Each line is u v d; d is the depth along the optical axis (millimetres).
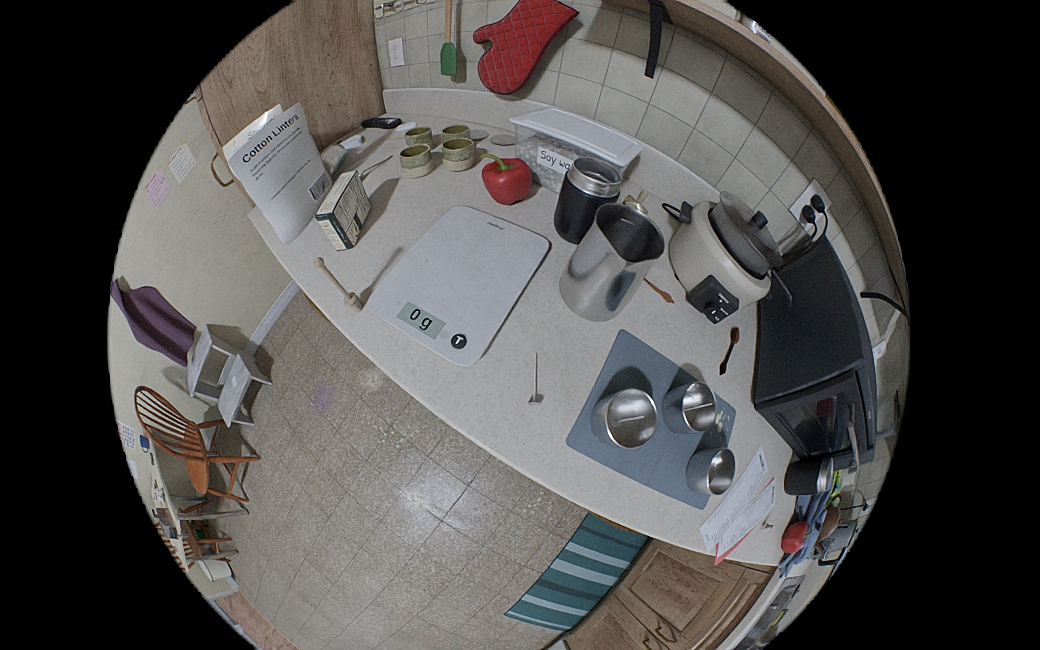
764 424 276
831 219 134
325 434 1023
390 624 612
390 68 406
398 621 636
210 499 596
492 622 704
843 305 110
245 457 772
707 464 218
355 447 1022
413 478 1001
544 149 337
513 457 256
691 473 238
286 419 1014
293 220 323
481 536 921
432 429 1095
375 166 436
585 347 307
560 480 249
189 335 528
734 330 333
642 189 455
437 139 484
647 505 237
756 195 275
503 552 894
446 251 325
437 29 256
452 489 1000
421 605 717
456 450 1068
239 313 911
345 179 288
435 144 472
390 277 306
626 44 184
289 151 233
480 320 291
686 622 266
